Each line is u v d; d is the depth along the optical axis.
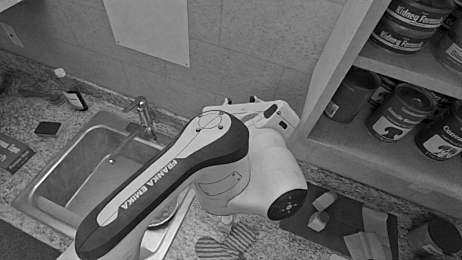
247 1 0.585
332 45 0.468
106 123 1.125
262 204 0.349
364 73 0.469
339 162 0.905
